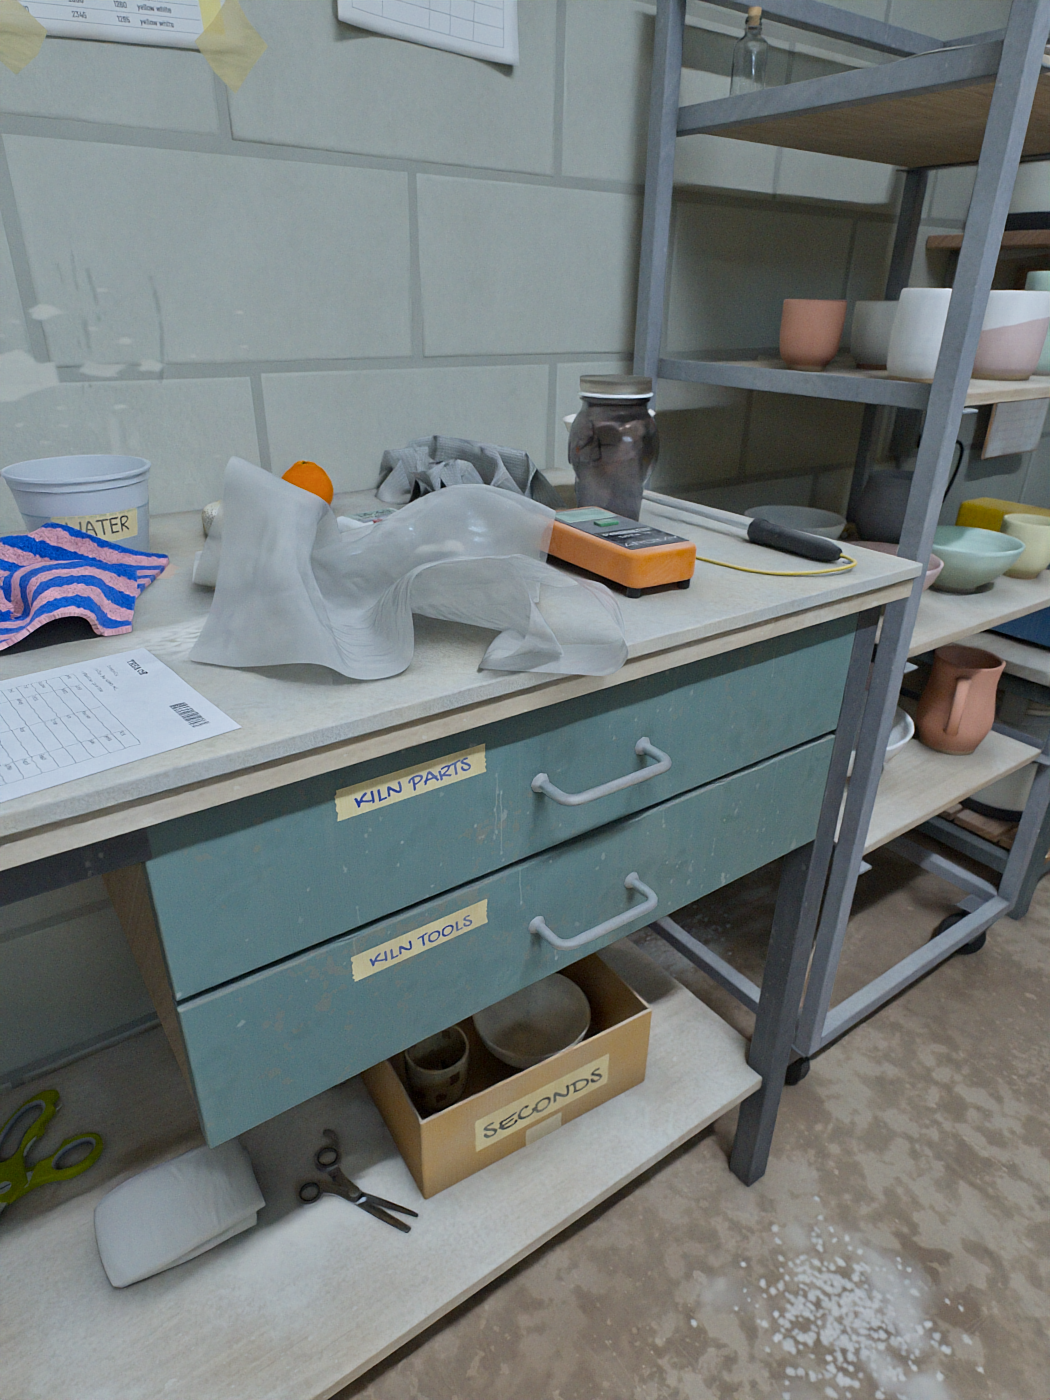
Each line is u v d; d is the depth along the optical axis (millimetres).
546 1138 976
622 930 745
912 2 1258
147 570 704
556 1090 956
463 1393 919
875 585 743
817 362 1058
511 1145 951
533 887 654
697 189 1158
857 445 1571
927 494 858
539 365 1113
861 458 1503
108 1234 826
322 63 842
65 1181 920
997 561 1108
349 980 577
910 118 943
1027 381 995
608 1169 943
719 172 1169
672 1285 1023
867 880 1744
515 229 1023
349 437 997
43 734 452
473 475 946
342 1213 893
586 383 811
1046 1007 1438
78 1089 1025
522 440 1139
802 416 1451
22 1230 871
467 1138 904
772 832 835
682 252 1180
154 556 725
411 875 575
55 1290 820
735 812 783
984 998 1454
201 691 505
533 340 1093
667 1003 1166
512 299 1055
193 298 850
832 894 1088
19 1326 791
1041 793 1386
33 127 733
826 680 792
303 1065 580
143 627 599
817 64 1198
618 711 637
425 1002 629
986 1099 1270
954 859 1815
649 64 1049
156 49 762
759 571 738
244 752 445
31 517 694
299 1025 565
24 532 822
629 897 733
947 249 1498
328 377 958
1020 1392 929
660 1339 970
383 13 854
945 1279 1035
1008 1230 1091
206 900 488
